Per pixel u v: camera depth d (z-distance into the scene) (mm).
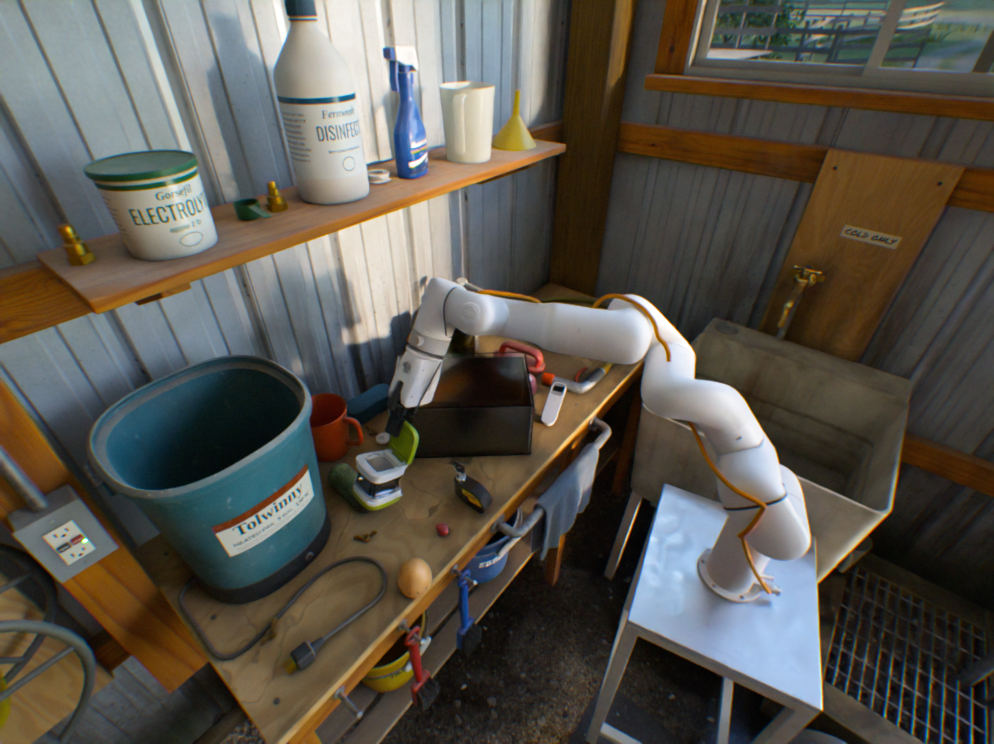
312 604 852
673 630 946
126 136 742
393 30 1019
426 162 989
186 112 796
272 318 1054
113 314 820
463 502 1028
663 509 1174
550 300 1714
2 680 665
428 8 1064
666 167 1583
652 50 1456
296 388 831
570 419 1236
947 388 1380
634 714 1452
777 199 1428
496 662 1566
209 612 841
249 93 850
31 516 647
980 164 1133
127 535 986
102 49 685
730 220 1535
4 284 666
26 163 677
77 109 686
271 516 774
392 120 1123
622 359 781
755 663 898
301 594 866
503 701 1478
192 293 906
